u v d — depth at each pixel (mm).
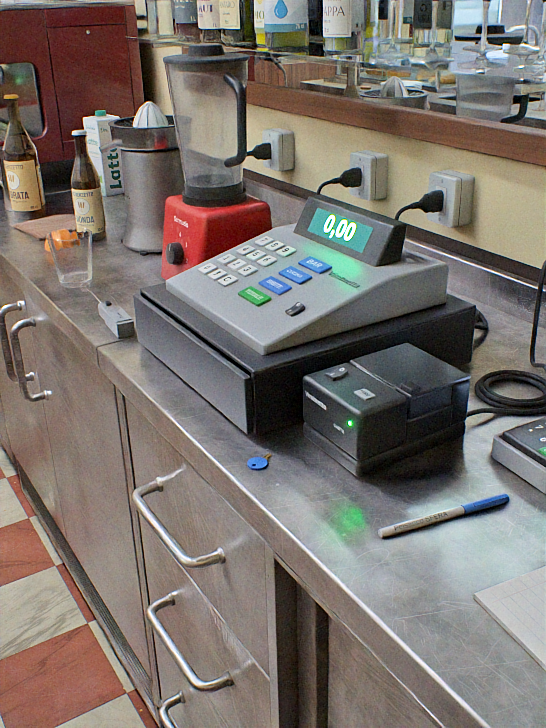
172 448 1073
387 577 713
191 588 1157
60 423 1624
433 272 1027
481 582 704
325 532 773
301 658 940
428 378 879
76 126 2122
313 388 878
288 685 966
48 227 1748
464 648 636
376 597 690
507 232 1249
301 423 964
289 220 1751
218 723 1212
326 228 1117
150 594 1365
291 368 924
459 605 679
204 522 1038
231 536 967
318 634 893
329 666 879
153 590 1342
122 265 1522
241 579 975
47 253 1603
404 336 1006
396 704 771
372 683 802
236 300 1033
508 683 603
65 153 2130
